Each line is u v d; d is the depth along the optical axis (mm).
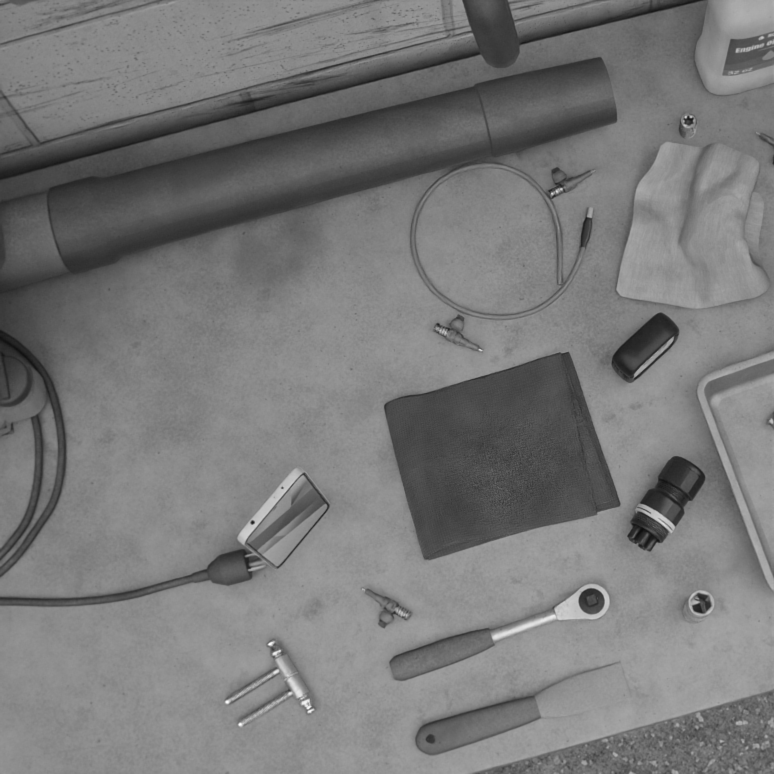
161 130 1573
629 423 1488
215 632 1437
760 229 1534
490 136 1488
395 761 1407
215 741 1411
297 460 1479
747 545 1458
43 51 1363
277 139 1481
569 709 1410
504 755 1409
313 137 1477
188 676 1426
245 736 1412
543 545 1458
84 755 1407
